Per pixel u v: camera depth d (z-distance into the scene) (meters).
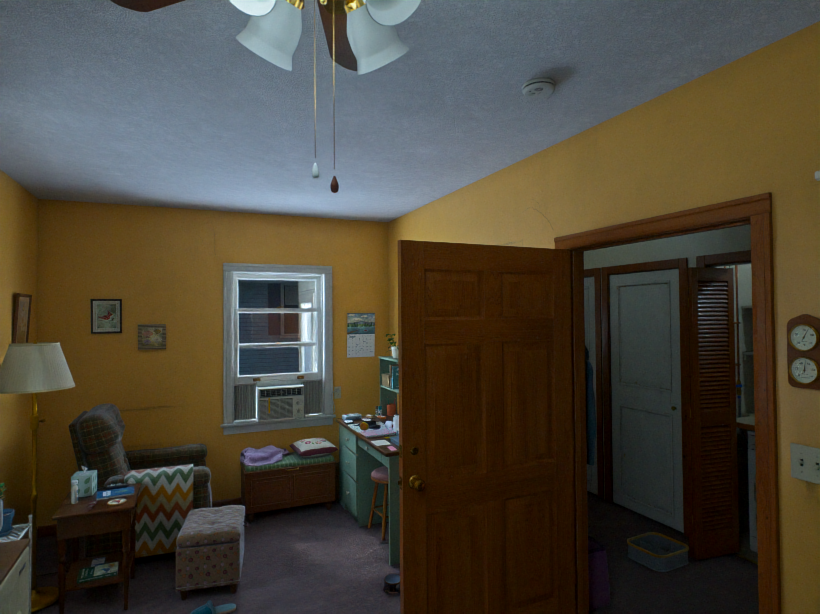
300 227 4.824
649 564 3.414
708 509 3.526
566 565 2.643
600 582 2.963
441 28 1.666
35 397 3.079
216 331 4.511
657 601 3.016
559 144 2.789
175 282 4.389
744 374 4.015
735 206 1.879
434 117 2.422
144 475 3.449
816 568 1.649
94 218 4.163
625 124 2.369
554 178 2.827
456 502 2.374
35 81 2.017
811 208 1.662
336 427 4.919
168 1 1.127
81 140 2.697
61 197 3.982
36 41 1.724
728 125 1.918
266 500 4.232
